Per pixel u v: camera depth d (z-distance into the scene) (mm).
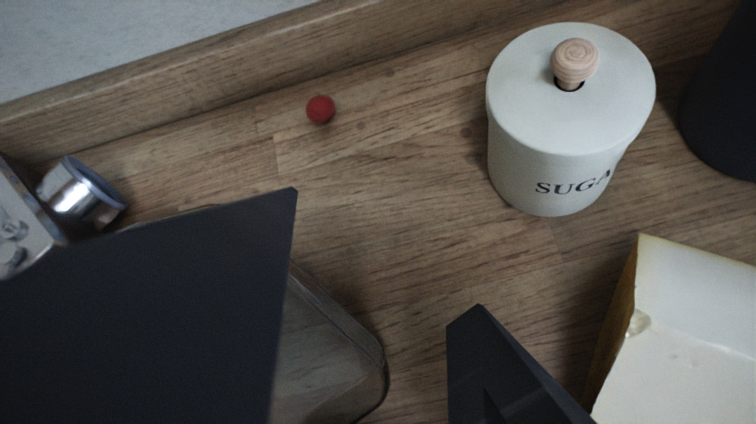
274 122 428
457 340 108
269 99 438
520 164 296
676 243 297
